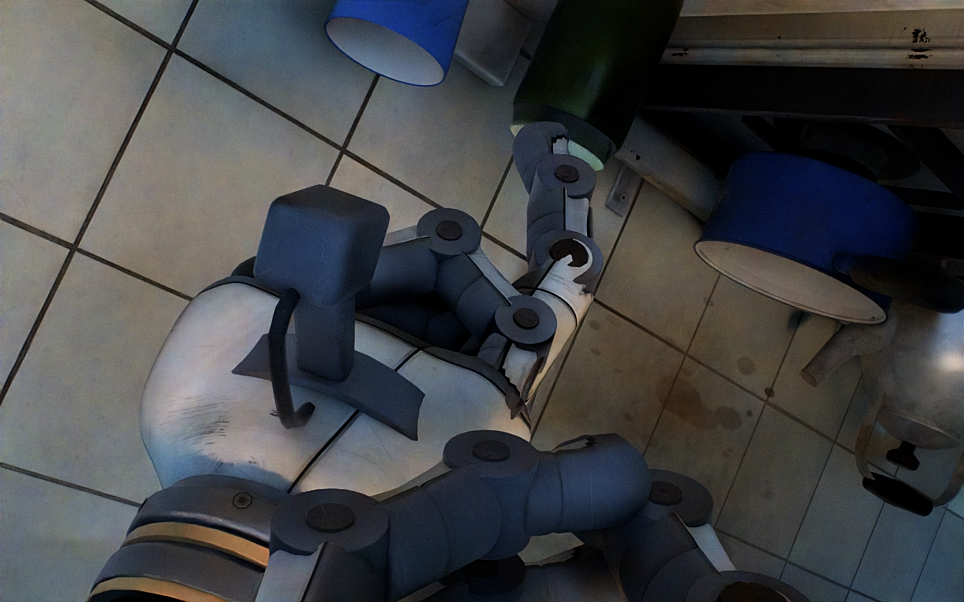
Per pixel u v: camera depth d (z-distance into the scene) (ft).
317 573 0.491
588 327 3.394
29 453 2.446
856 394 4.319
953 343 3.369
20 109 2.308
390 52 2.646
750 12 2.387
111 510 2.584
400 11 2.374
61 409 2.471
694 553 0.593
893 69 2.534
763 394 3.970
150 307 2.552
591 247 1.027
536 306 0.929
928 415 3.460
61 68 2.342
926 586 4.910
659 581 0.591
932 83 2.443
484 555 0.607
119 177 2.456
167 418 0.830
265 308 0.858
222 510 0.731
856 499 4.451
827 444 4.262
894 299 3.522
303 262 0.676
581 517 0.616
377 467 0.784
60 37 2.330
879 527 4.591
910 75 2.493
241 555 0.714
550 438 3.382
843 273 2.769
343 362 0.783
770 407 4.008
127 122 2.445
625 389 3.540
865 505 4.498
